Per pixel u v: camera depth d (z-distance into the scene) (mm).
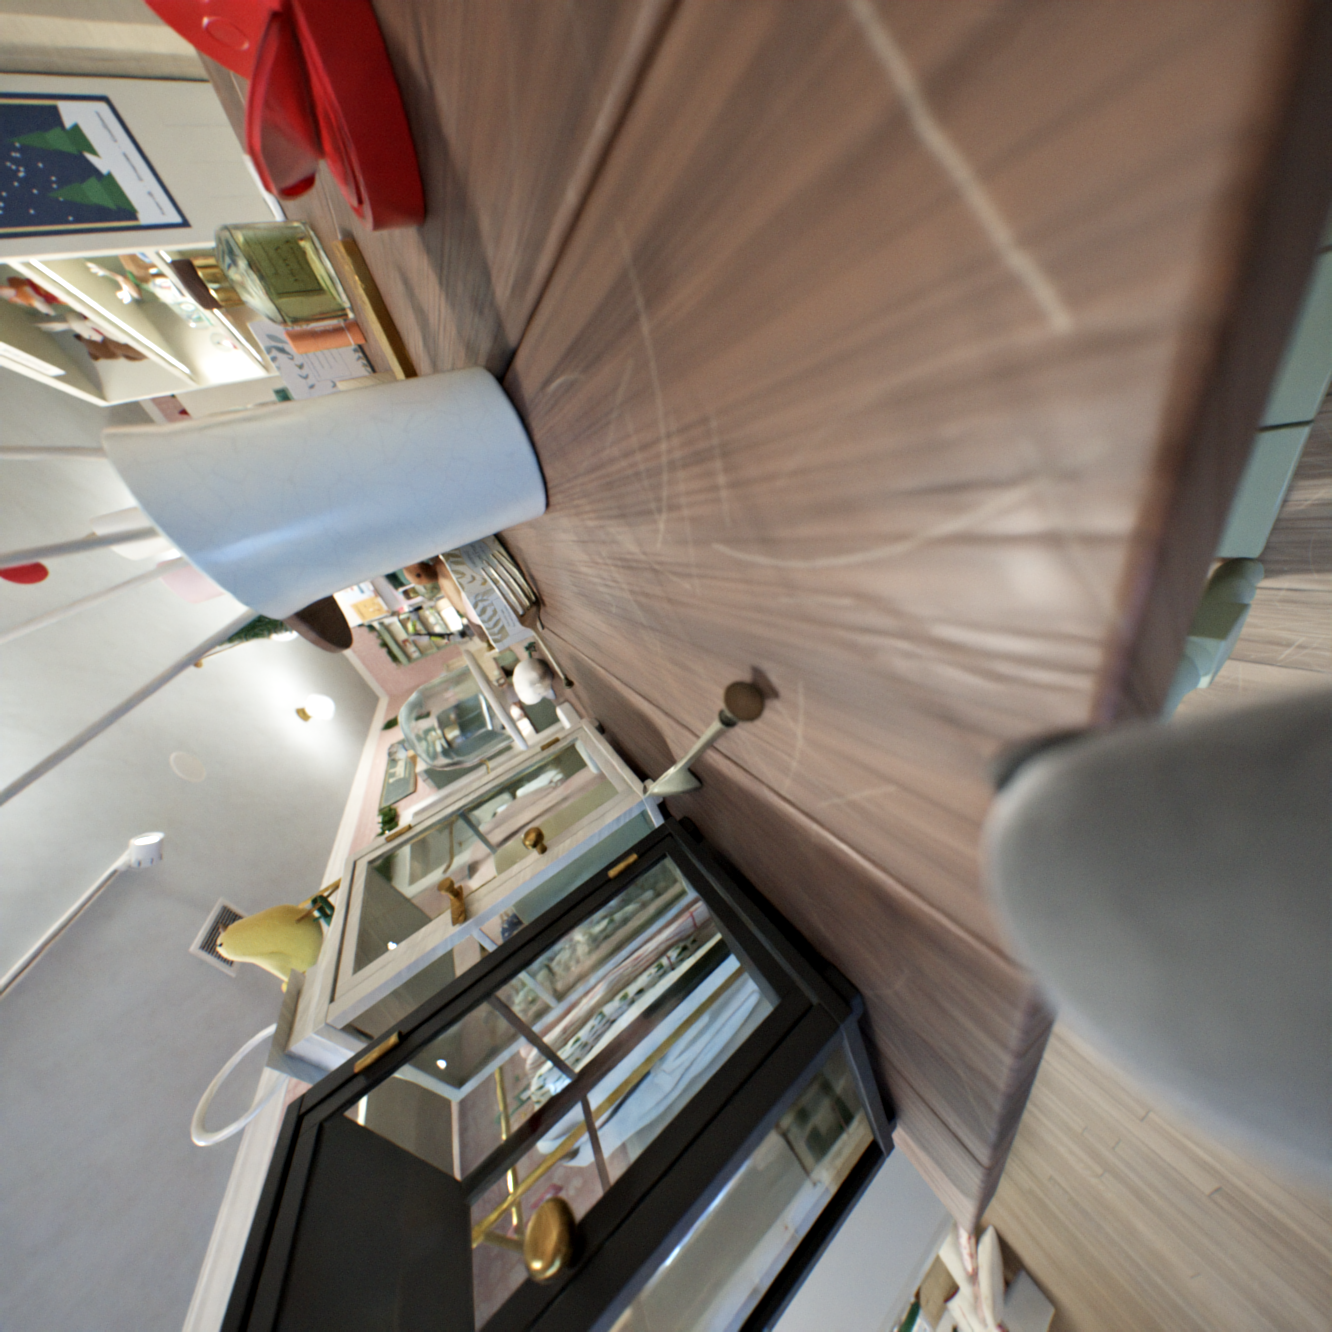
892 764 79
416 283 181
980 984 92
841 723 86
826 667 81
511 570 341
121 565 2882
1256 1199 958
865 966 145
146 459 113
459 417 145
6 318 1602
